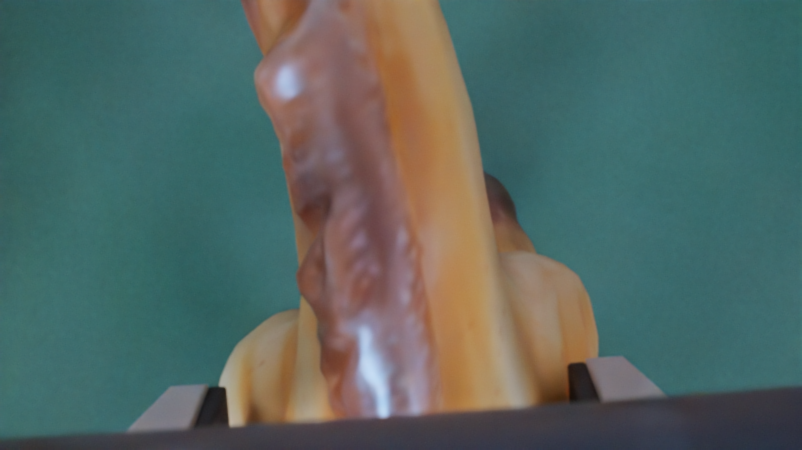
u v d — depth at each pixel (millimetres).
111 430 336
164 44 337
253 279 338
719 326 345
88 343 336
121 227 336
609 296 343
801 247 346
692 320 345
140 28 337
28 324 335
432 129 191
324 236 190
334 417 205
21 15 335
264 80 189
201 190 338
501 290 206
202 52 338
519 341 218
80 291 336
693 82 345
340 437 84
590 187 343
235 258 338
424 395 196
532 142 342
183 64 337
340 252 190
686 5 345
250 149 338
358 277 191
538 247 342
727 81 345
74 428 335
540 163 343
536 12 343
